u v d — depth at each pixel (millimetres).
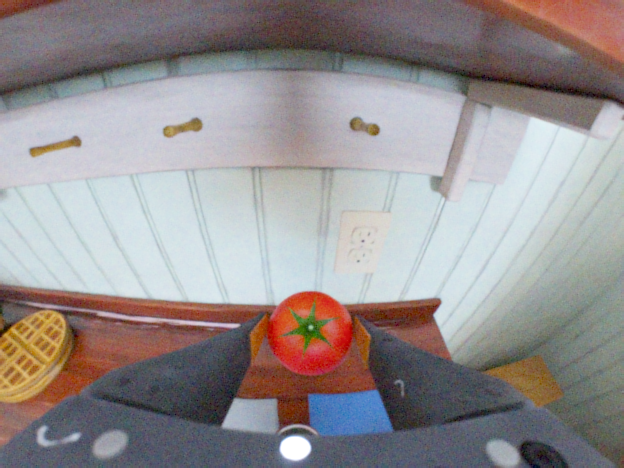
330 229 318
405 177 275
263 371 354
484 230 338
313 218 306
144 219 286
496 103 156
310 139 222
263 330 142
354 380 349
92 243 303
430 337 413
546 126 226
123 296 392
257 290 390
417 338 412
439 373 67
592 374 603
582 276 485
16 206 242
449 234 338
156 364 64
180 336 385
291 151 229
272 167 258
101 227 286
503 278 431
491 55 82
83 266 334
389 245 344
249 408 301
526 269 422
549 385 662
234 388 84
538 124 225
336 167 244
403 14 58
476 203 303
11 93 154
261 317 145
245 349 104
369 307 417
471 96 184
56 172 205
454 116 208
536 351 889
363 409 309
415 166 245
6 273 335
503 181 259
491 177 255
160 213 282
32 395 236
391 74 199
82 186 241
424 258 367
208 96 186
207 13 62
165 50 127
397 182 279
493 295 471
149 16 55
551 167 265
